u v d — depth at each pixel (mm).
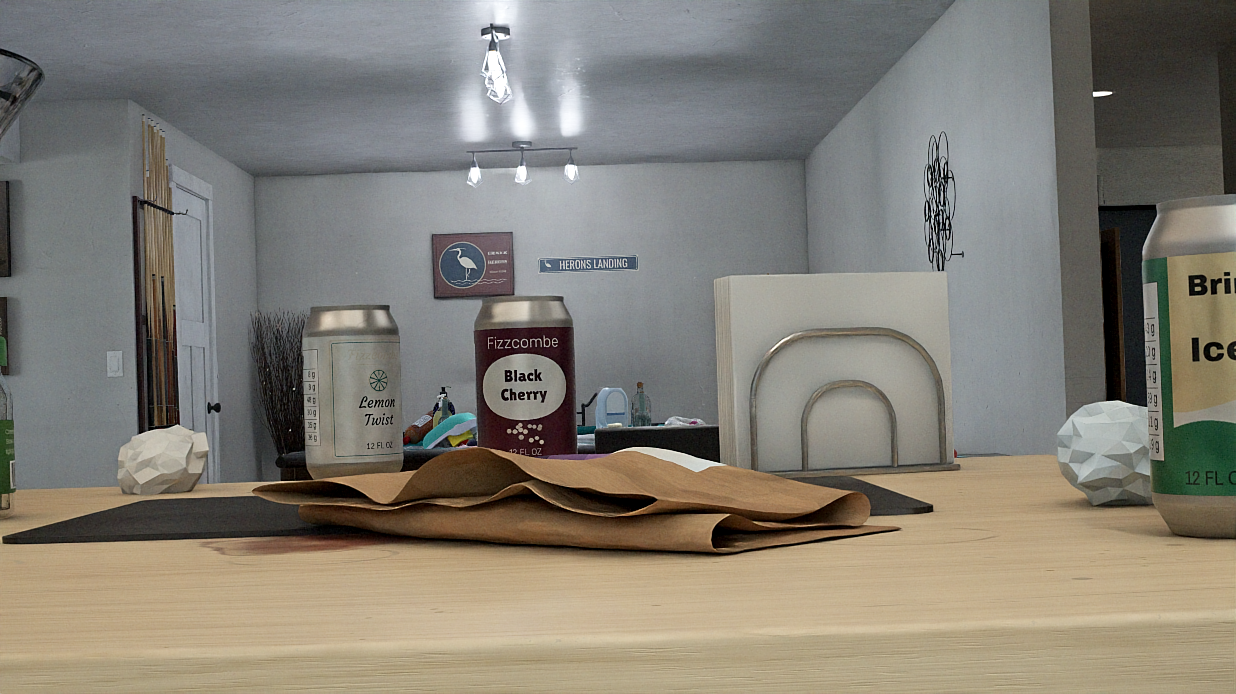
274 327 11062
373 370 1195
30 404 7983
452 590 554
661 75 7943
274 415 10800
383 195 11089
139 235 8068
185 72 7447
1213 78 8485
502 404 1153
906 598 495
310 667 442
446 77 7804
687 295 11102
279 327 10636
